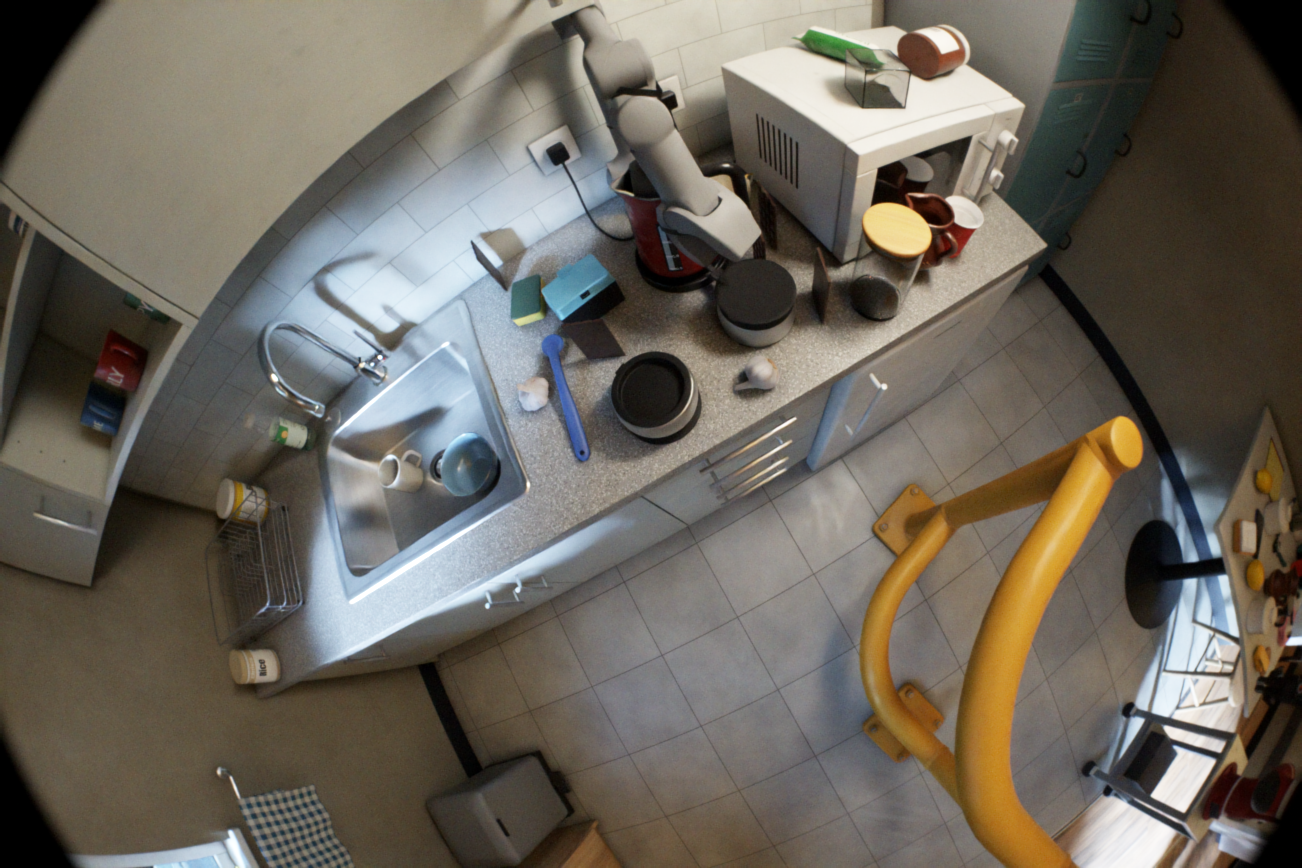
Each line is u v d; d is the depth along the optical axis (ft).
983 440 4.619
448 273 2.802
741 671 4.602
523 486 2.441
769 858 3.800
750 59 1.915
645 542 4.372
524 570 3.171
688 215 1.740
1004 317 4.913
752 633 4.697
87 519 1.019
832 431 3.490
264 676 2.373
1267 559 1.193
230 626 2.740
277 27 0.473
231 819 1.468
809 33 1.718
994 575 4.184
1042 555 1.383
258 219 0.957
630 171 2.012
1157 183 2.045
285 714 2.802
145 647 1.645
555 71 1.869
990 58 1.564
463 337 2.864
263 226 0.992
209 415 2.322
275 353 2.396
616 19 1.690
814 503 4.933
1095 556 3.817
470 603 3.315
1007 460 4.477
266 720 2.545
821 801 3.922
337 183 1.767
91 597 1.240
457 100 1.759
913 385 3.598
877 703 3.105
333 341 2.671
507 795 3.732
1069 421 4.342
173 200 0.644
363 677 4.111
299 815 1.989
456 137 1.962
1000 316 4.931
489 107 1.896
